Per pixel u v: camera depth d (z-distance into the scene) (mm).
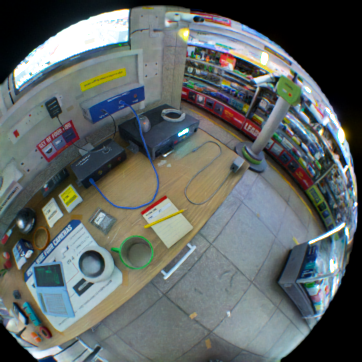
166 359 711
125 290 351
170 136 505
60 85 265
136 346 778
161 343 803
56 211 432
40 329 219
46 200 459
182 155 556
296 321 649
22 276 318
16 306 226
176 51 425
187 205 465
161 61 436
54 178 481
